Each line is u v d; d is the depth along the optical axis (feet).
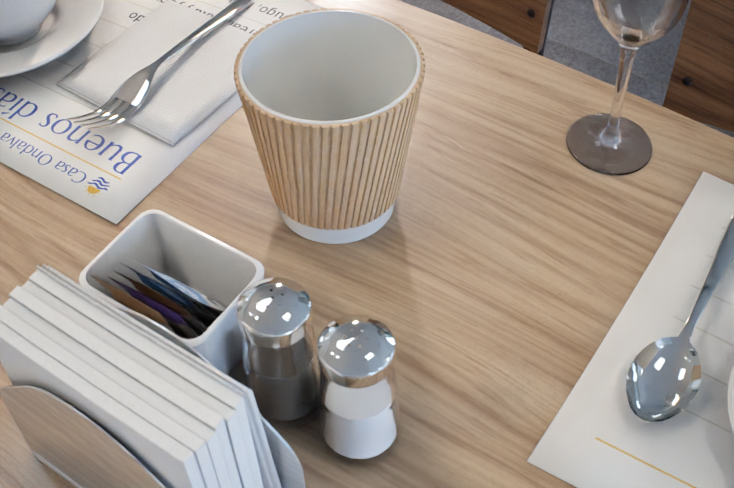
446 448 1.724
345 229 1.968
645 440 1.720
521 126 2.225
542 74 2.338
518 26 2.979
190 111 2.256
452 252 1.999
